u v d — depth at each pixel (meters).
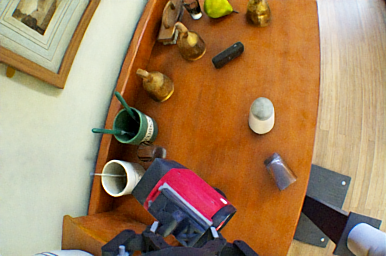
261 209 0.417
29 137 0.312
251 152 0.446
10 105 0.262
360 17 1.164
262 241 0.402
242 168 0.446
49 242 0.364
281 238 0.391
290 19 0.466
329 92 1.191
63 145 0.398
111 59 0.491
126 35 0.520
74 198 0.444
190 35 0.466
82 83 0.420
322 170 1.122
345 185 1.053
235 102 0.475
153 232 0.198
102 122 0.509
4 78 0.240
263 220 0.411
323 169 1.121
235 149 0.457
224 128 0.473
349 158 1.083
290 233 0.387
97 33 0.423
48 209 0.367
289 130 0.428
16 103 0.274
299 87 0.436
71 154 0.424
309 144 0.410
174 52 0.548
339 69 1.186
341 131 1.129
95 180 0.473
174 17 0.531
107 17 0.436
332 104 1.174
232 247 0.189
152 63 0.564
